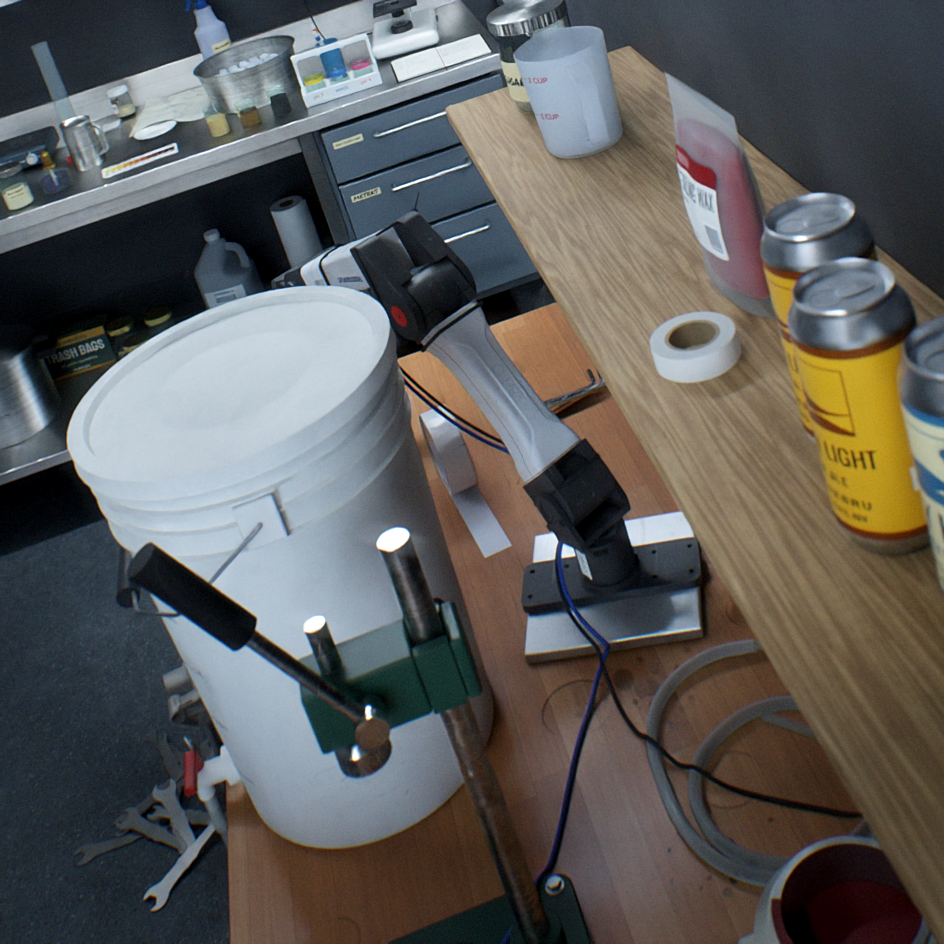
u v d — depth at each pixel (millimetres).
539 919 1110
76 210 3297
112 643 3120
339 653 1033
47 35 3791
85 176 3403
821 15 1025
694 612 1433
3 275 3936
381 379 1222
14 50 3783
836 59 1025
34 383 3603
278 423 1183
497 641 1493
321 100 3424
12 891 2524
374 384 1210
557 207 1297
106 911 2423
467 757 1054
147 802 2617
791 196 1186
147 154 3425
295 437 1146
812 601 739
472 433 1644
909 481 730
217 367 1311
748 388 938
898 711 657
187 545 1172
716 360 959
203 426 1213
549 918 1132
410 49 3599
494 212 3522
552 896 1170
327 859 1286
